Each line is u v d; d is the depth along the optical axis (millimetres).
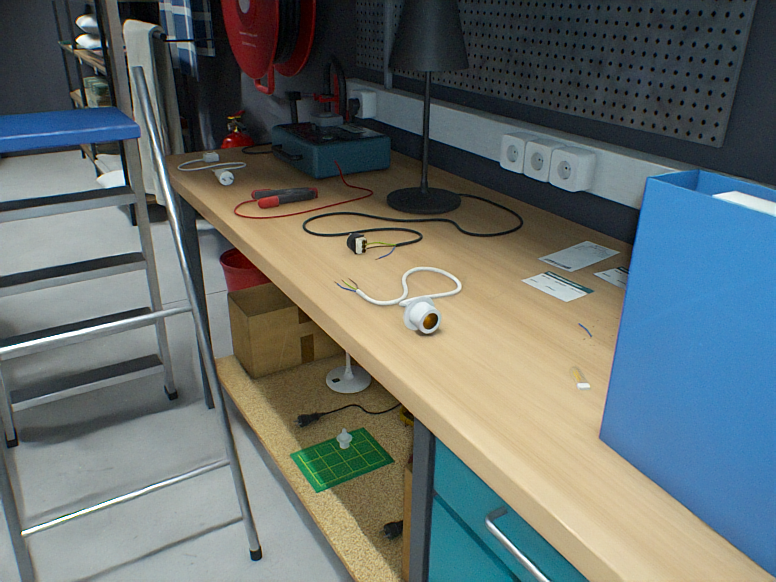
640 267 660
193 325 2860
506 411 816
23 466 2031
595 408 824
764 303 546
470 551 923
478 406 825
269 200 1510
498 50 1537
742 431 590
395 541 1546
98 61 3868
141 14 4509
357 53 2094
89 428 2204
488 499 851
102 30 3491
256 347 2118
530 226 1429
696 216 589
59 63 5366
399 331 998
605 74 1293
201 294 2118
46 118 1427
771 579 591
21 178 4883
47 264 3444
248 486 1962
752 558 607
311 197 1570
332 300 1091
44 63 5311
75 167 5177
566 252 1294
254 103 3042
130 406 2319
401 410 1976
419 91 1889
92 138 1339
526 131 1468
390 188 1675
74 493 1927
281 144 1859
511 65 1512
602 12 1267
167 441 2147
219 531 1802
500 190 1681
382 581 1443
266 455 2089
